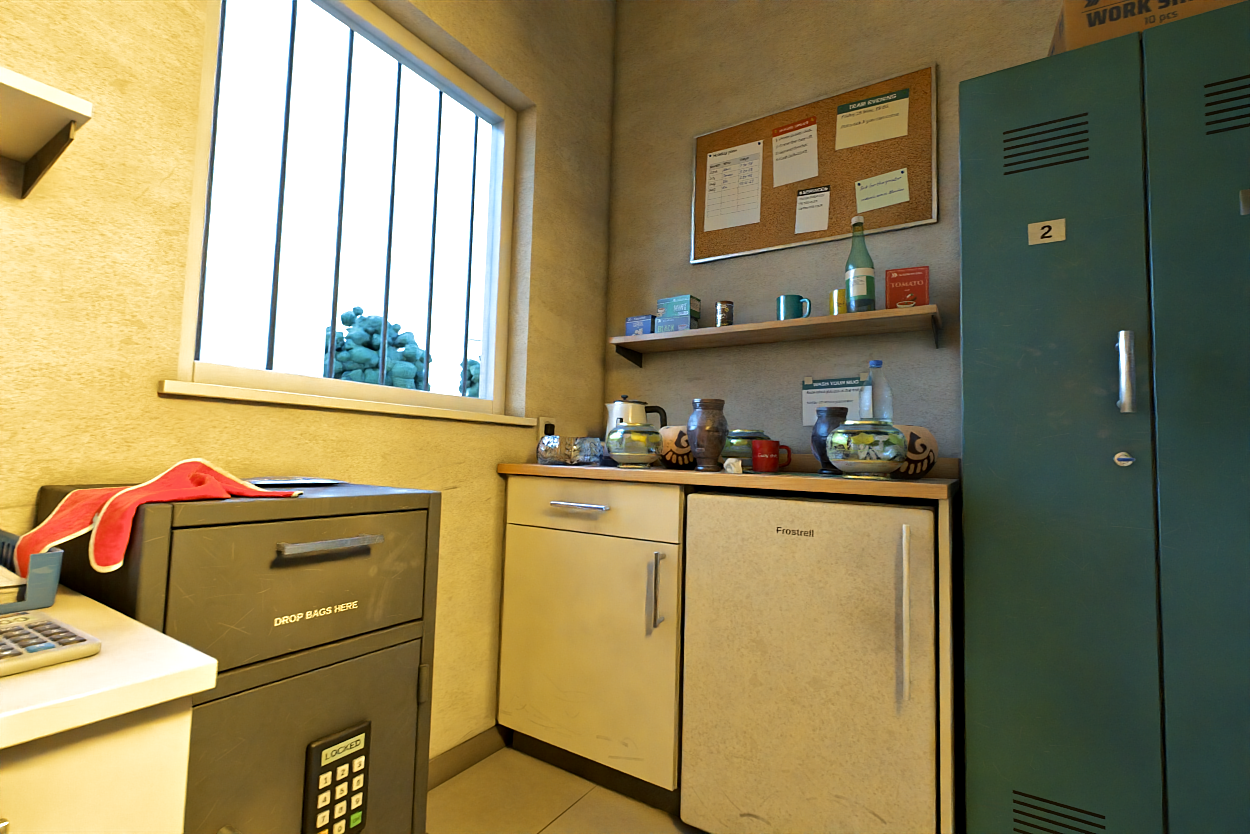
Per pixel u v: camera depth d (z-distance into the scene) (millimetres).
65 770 461
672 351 2182
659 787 1532
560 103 2118
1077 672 1104
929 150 1736
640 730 1498
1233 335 1021
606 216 2369
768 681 1320
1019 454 1178
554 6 2094
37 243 942
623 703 1531
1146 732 1046
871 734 1196
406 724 1007
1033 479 1163
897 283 1657
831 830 1225
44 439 947
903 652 1139
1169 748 1028
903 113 1782
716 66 2165
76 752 467
